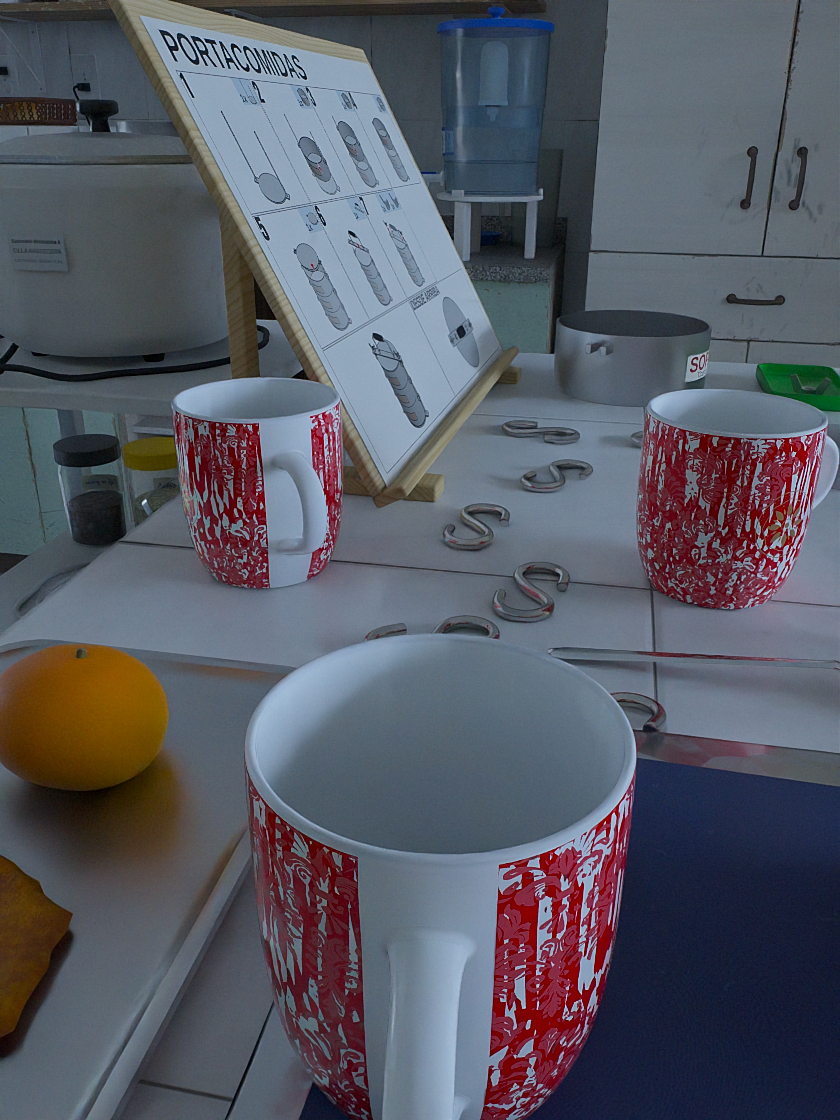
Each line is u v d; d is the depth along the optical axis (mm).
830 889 288
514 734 246
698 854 302
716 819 317
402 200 800
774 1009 249
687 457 435
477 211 2119
